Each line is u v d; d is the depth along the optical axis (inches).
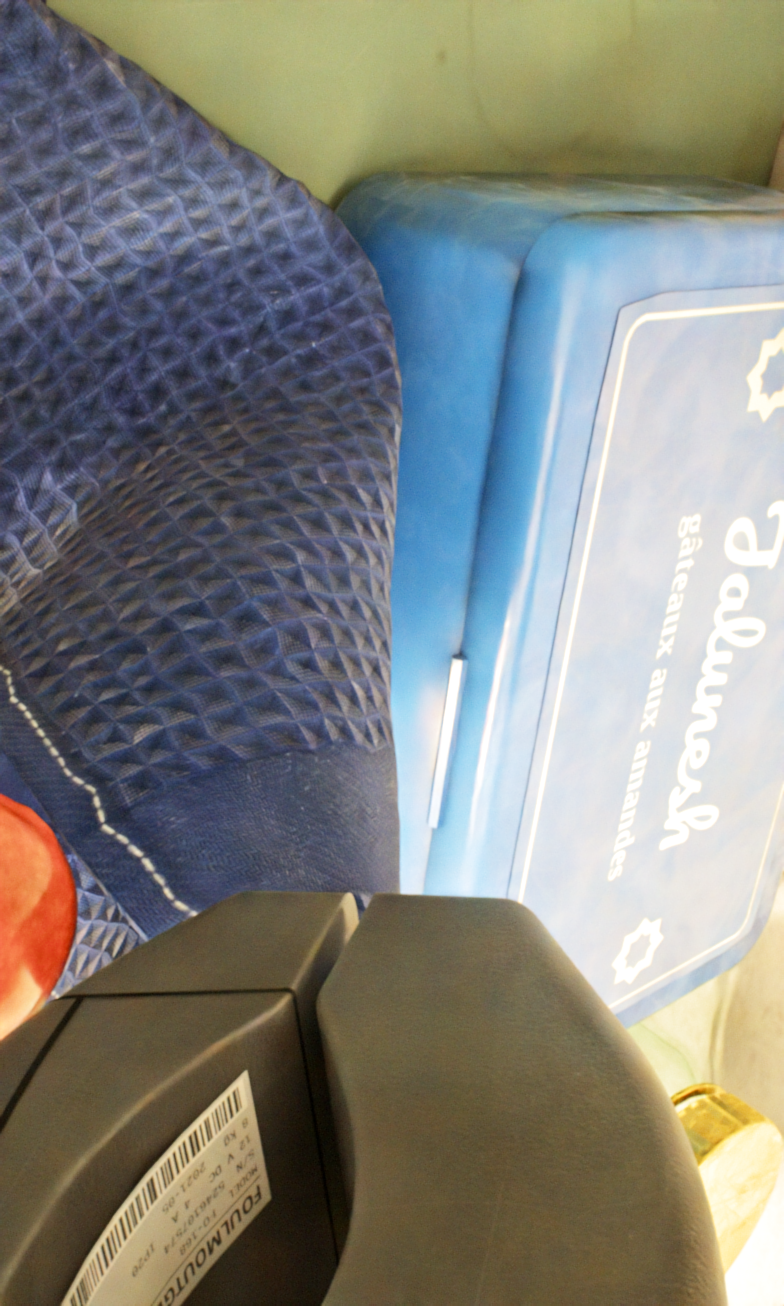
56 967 6.43
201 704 7.73
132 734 7.59
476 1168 3.87
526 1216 3.68
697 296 10.58
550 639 11.11
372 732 8.32
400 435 10.27
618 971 14.16
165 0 9.90
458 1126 4.05
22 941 6.10
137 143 8.91
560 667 11.33
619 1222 3.63
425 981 4.93
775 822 15.23
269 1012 4.79
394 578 11.72
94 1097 4.33
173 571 8.64
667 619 12.12
